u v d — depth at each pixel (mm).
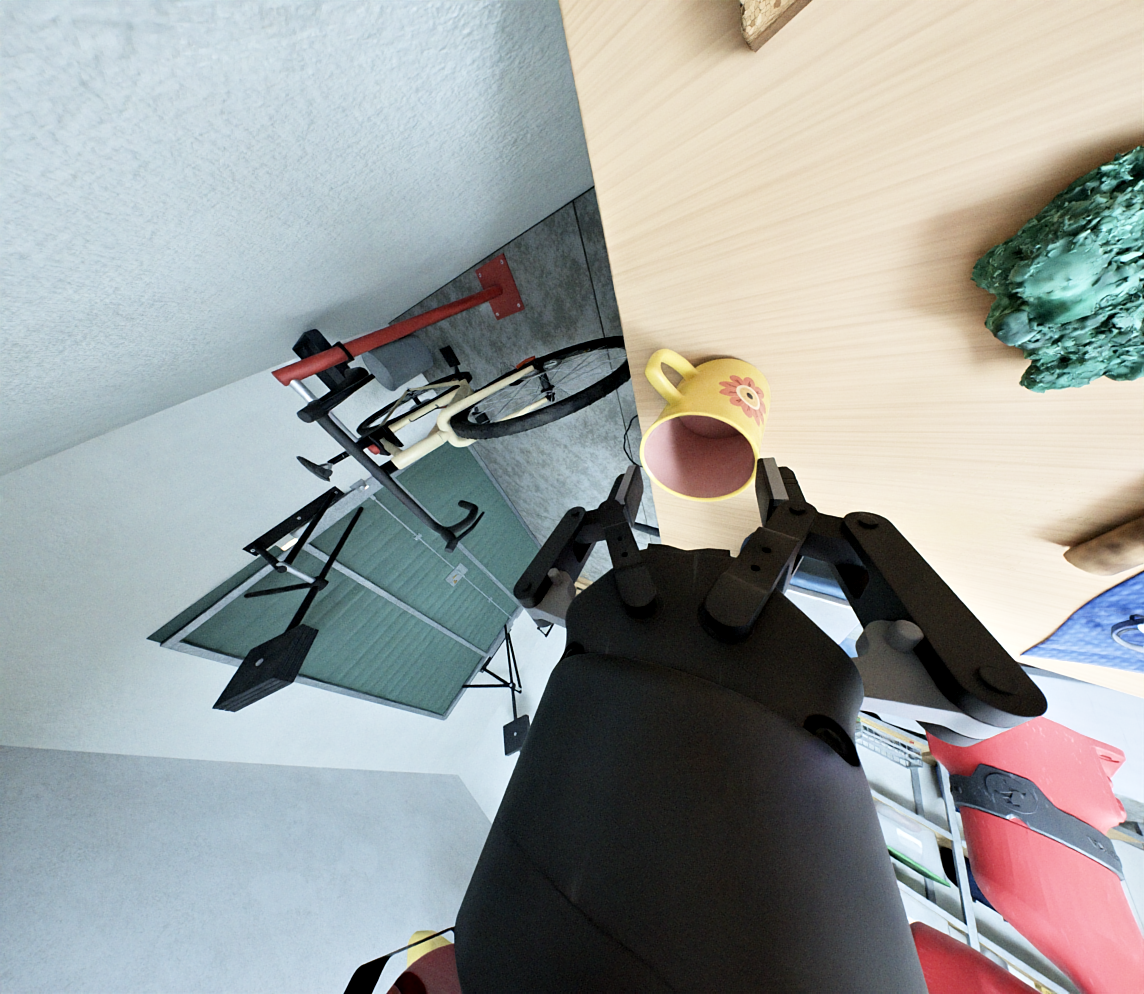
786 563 81
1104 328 116
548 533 3199
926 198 130
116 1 130
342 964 1162
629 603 83
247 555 1538
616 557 102
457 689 2896
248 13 156
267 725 1713
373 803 2009
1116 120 97
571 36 151
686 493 232
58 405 605
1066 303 112
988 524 210
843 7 109
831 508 270
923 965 297
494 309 1346
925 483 213
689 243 188
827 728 56
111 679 1240
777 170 148
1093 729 322
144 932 909
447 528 781
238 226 329
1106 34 89
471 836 2369
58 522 1088
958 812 1849
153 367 659
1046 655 255
